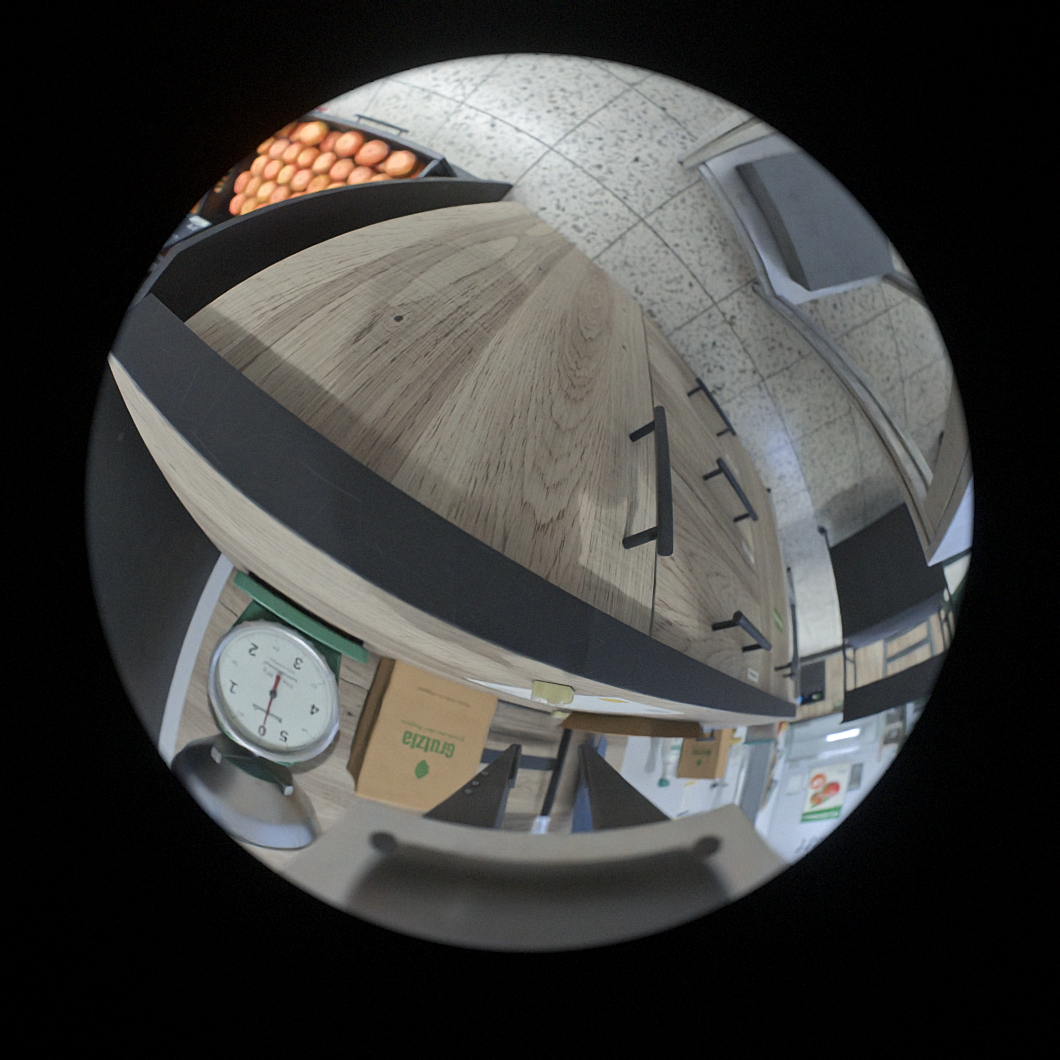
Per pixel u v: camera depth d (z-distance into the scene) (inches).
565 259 18.79
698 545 14.00
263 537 4.78
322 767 15.39
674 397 20.13
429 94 11.25
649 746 38.23
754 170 9.11
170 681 9.63
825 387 27.41
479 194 18.39
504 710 27.46
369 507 4.63
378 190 8.75
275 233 5.78
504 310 10.81
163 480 7.04
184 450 3.05
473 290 10.13
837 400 27.67
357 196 7.98
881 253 7.38
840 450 32.65
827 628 78.59
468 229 12.19
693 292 26.52
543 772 26.67
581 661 6.12
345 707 19.19
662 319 30.26
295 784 10.19
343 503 4.38
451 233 11.06
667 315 29.69
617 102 11.10
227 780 6.07
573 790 27.47
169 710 8.58
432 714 17.75
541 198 22.44
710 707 8.80
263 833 5.10
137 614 5.98
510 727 27.00
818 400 29.24
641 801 2.75
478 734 18.66
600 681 6.24
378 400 6.38
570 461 9.78
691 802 39.31
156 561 7.68
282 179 10.62
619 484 11.11
